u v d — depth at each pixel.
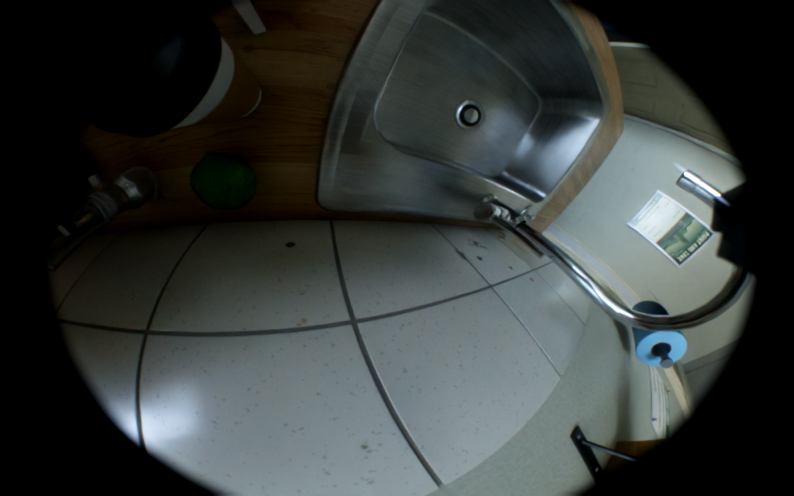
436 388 0.069
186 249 0.085
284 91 0.060
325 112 0.089
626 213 0.624
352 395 0.057
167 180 0.062
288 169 0.121
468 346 0.100
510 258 0.244
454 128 0.261
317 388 0.055
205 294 0.069
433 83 0.164
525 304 0.156
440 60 0.120
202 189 0.064
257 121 0.072
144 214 0.062
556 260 0.162
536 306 0.158
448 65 0.130
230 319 0.066
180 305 0.054
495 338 0.110
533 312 0.148
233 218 0.133
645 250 0.512
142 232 0.064
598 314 0.198
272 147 0.098
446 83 0.166
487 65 0.126
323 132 0.105
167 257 0.069
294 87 0.060
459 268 0.179
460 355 0.093
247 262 0.104
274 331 0.075
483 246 0.248
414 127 0.243
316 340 0.079
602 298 0.106
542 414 0.052
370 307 0.110
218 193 0.073
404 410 0.054
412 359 0.084
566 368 0.093
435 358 0.088
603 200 0.778
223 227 0.122
